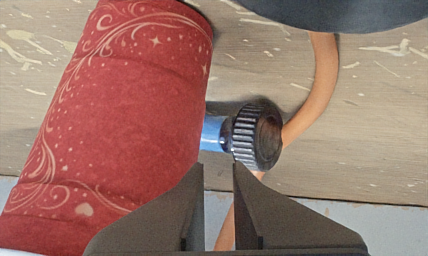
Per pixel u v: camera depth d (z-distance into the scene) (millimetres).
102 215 263
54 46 376
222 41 332
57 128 283
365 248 163
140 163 275
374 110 361
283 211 187
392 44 302
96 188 267
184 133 291
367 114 367
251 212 188
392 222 473
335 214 491
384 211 478
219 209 529
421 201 464
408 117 360
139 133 278
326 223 177
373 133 386
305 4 140
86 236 258
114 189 268
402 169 423
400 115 360
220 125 379
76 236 258
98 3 315
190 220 183
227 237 414
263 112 367
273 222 179
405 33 293
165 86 289
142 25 295
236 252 160
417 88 332
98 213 263
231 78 364
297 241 166
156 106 285
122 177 271
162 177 279
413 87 332
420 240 461
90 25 306
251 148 362
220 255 158
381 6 139
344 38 306
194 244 193
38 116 478
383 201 480
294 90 361
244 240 201
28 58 397
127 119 279
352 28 146
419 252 458
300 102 372
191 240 185
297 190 498
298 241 166
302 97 366
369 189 465
